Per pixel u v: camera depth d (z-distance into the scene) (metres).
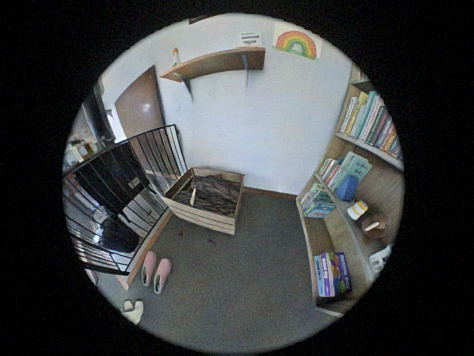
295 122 0.457
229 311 0.248
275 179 0.795
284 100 0.392
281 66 0.259
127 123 0.652
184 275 0.388
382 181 0.154
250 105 0.467
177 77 0.324
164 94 0.468
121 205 0.501
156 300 0.222
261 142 0.616
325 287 0.195
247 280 0.391
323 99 0.297
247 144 0.654
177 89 0.442
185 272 0.404
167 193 0.583
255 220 0.731
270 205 0.851
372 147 0.139
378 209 0.161
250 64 0.262
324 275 0.245
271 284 0.358
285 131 0.517
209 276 0.405
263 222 0.713
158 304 0.207
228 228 0.557
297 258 0.459
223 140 0.676
